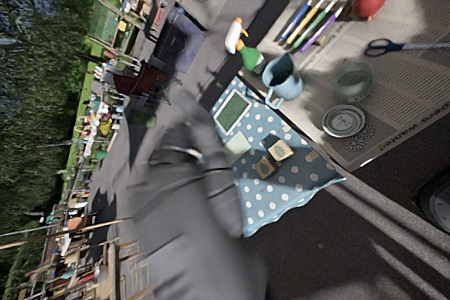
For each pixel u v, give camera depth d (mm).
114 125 5234
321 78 481
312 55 512
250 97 665
